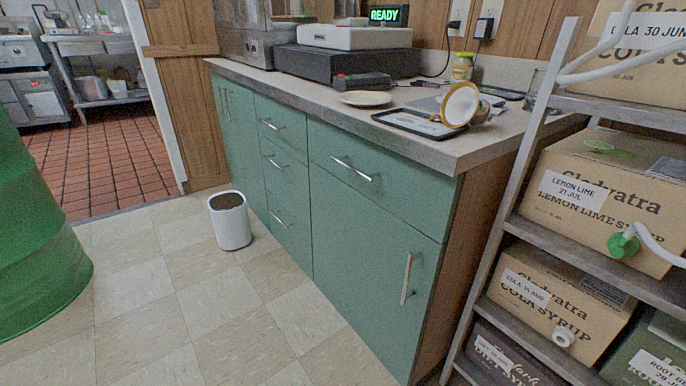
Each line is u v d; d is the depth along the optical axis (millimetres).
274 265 1538
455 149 536
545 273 694
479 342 910
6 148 1062
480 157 558
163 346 1151
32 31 2900
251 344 1165
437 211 611
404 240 722
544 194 636
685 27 421
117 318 1253
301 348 1154
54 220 1253
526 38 933
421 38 1231
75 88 3648
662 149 625
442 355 1009
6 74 2779
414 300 760
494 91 967
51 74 3068
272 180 1344
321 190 992
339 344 1171
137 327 1219
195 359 1110
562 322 686
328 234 1047
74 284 1335
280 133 1124
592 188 564
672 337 557
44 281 1206
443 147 544
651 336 559
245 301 1340
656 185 492
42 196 1205
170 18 1669
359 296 996
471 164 548
